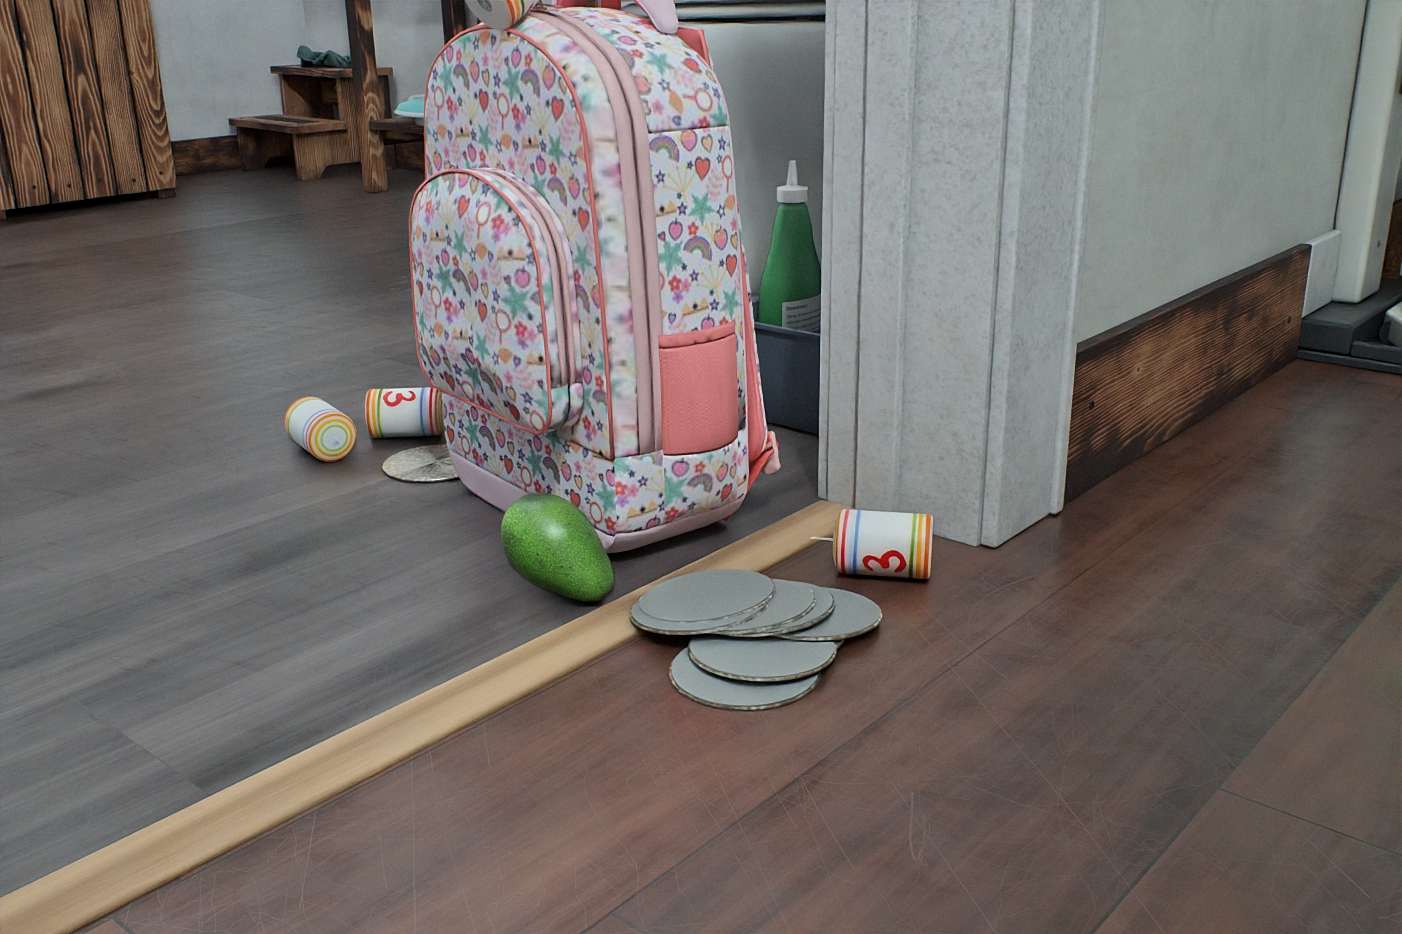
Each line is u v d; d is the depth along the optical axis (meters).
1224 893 0.669
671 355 0.998
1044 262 1.030
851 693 0.862
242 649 0.932
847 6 1.023
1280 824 0.722
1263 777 0.765
